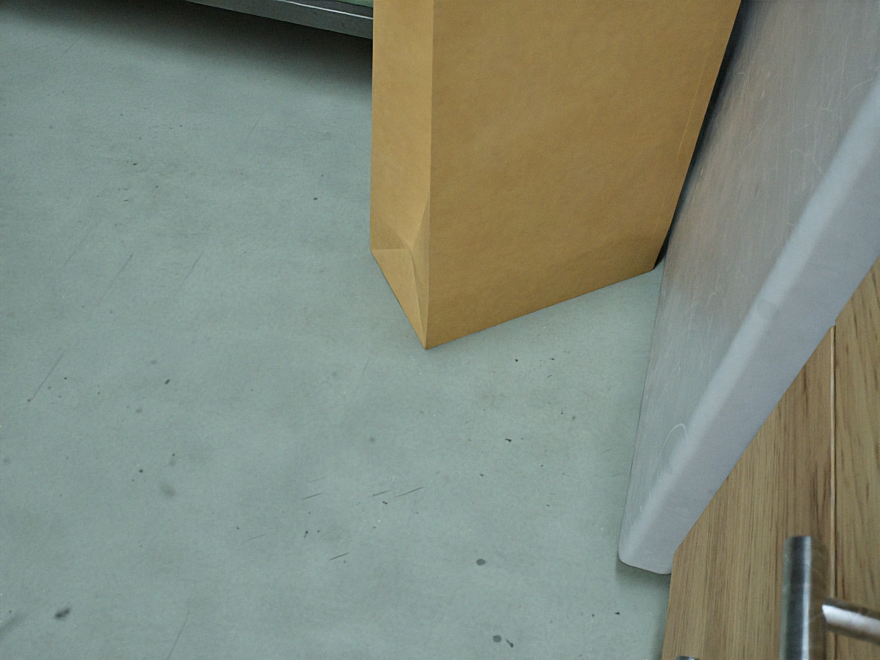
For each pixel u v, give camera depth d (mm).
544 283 913
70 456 818
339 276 972
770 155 508
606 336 934
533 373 900
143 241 994
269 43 1245
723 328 516
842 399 357
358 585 751
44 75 1178
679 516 633
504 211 793
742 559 443
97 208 1024
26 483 799
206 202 1038
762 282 444
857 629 232
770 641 369
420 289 877
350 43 1253
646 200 880
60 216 1013
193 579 749
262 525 782
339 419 855
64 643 711
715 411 522
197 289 952
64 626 719
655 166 844
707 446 552
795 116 467
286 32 1263
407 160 827
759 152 546
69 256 975
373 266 984
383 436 845
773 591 382
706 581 505
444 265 813
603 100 741
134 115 1133
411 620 734
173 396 864
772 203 469
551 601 749
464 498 807
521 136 729
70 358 888
